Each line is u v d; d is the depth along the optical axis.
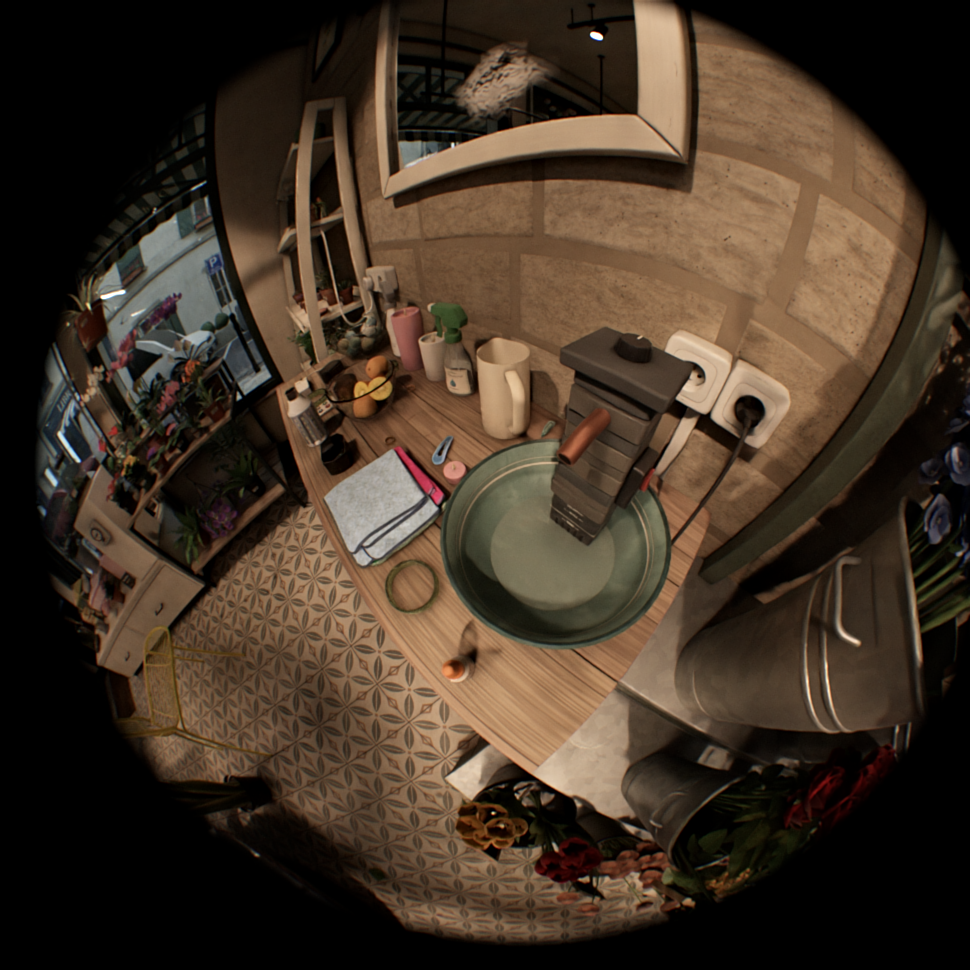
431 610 0.302
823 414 0.194
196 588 0.727
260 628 0.795
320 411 0.544
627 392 0.164
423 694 0.758
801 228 0.104
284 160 0.428
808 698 0.079
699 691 0.239
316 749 0.488
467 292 0.524
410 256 0.567
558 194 0.266
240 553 1.031
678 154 0.125
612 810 0.245
